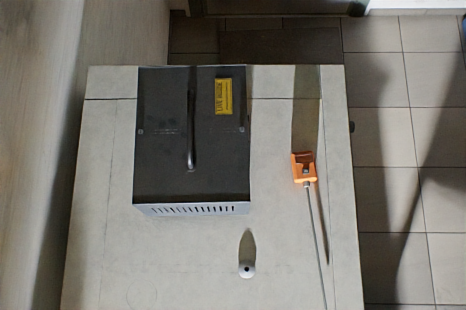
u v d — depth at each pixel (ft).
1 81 2.275
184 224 2.808
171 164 2.434
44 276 2.793
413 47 8.057
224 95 2.550
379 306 6.724
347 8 8.081
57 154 2.995
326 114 3.010
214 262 2.731
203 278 2.704
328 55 8.029
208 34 8.254
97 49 3.863
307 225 2.785
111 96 3.095
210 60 8.085
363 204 7.206
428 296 6.750
